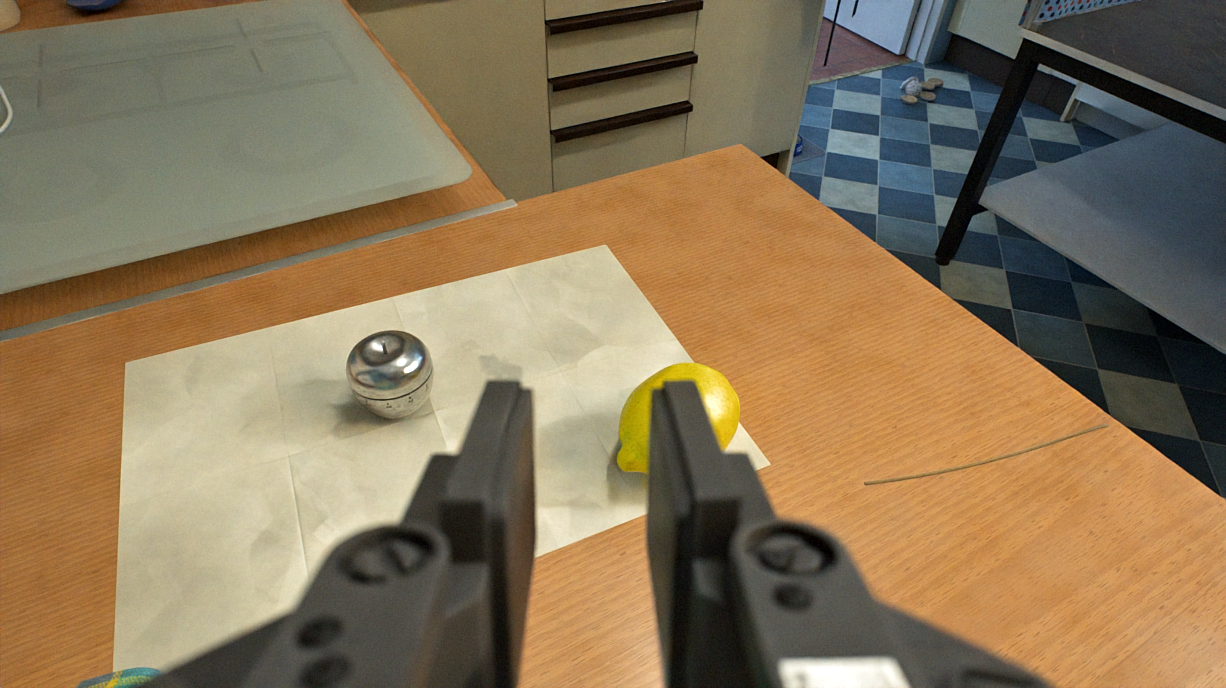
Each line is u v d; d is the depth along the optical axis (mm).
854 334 623
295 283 642
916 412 559
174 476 488
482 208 741
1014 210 2056
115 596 425
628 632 422
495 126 1820
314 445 512
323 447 511
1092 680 412
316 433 520
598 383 567
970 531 482
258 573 439
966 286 2170
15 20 1038
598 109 1946
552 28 1706
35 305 608
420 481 95
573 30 1737
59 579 432
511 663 84
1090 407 570
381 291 639
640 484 499
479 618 73
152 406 532
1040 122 3017
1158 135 2447
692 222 739
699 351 599
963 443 538
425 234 705
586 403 551
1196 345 2014
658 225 733
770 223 744
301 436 517
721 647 74
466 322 613
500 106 1793
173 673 62
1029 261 2278
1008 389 581
